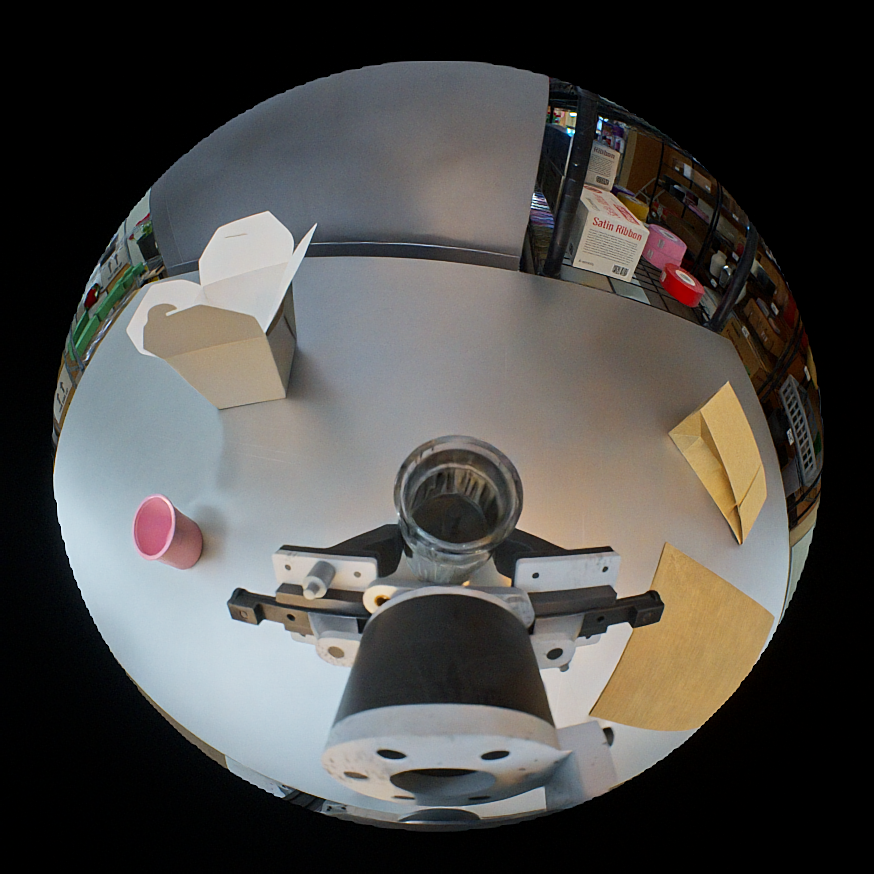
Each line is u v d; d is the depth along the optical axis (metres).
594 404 0.293
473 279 0.383
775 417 1.125
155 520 0.195
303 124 0.251
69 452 0.236
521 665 0.068
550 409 0.288
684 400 0.306
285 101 0.195
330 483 0.245
